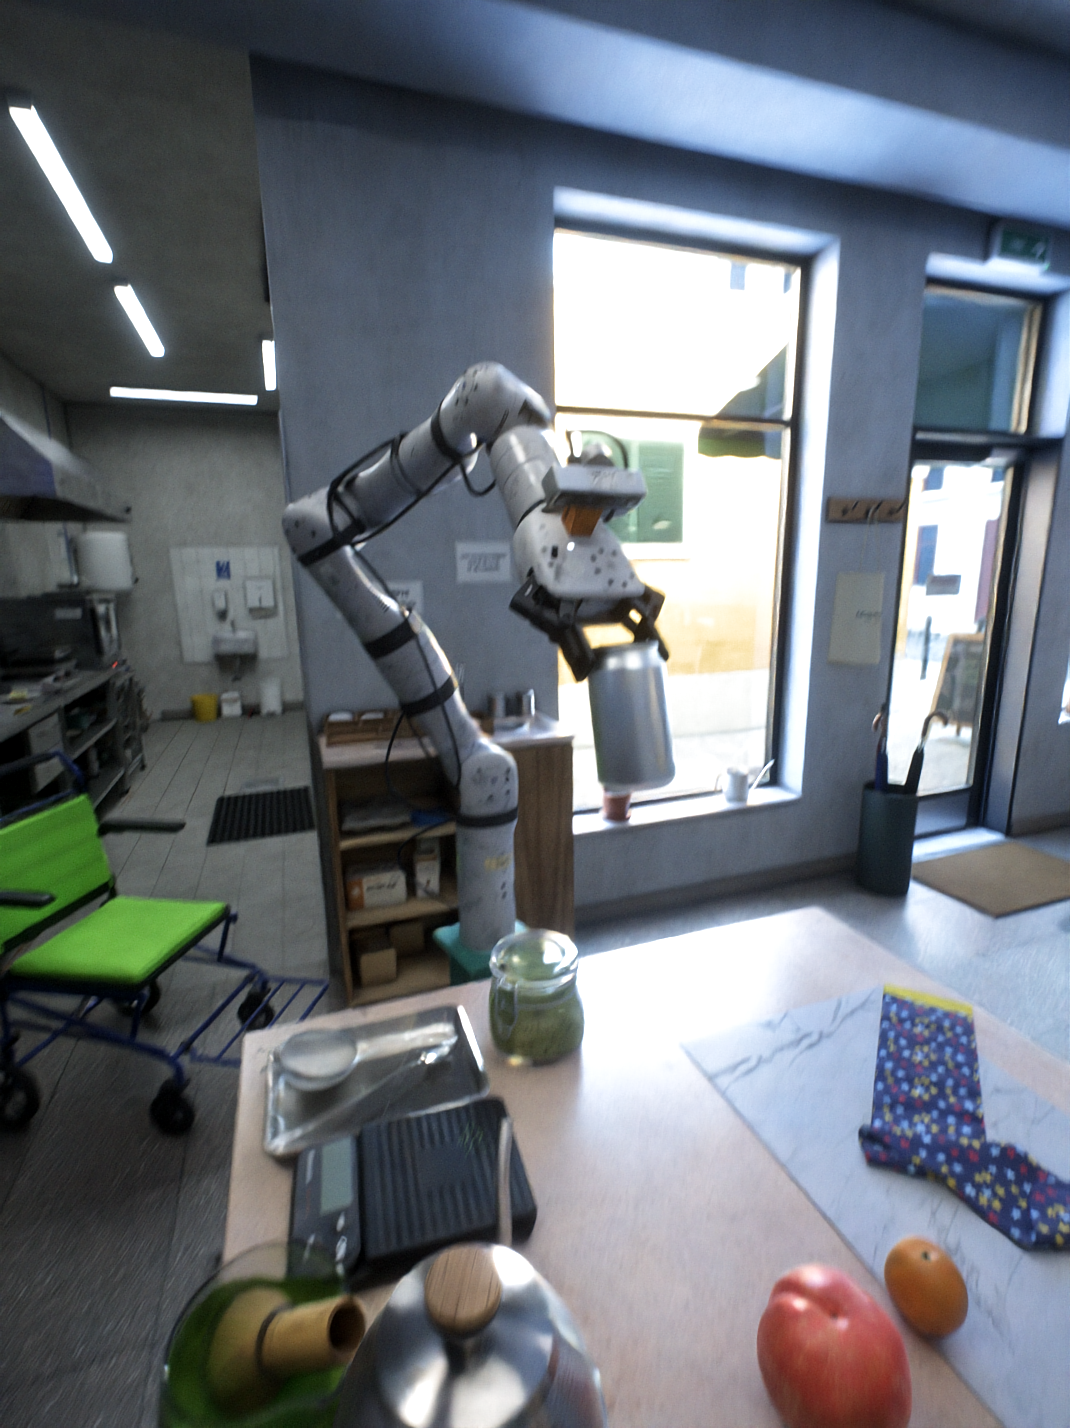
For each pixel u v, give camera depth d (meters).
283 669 7.598
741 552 5.935
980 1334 0.446
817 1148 0.591
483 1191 0.528
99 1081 2.053
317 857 3.653
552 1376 0.311
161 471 6.838
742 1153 0.590
